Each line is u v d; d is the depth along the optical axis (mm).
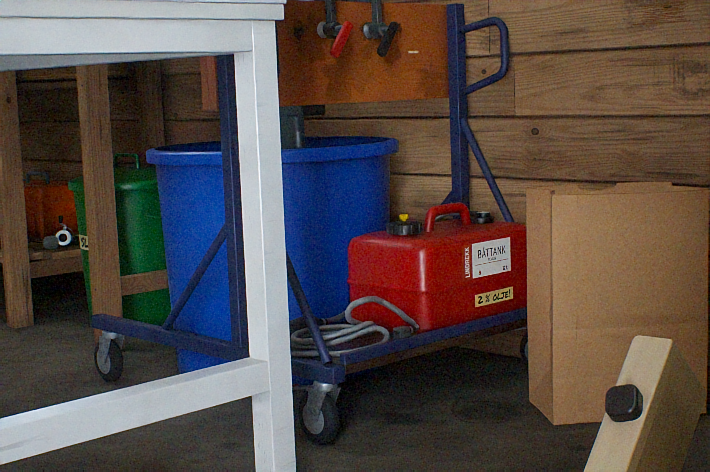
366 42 2479
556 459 1999
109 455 2117
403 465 2001
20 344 3099
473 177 2774
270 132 1809
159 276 3069
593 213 2150
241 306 2258
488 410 2313
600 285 2172
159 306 3232
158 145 3603
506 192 2692
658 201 2155
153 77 3574
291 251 2476
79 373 2751
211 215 2486
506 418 2253
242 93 1804
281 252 1841
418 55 2590
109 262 2955
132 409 1660
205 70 2233
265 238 1816
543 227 2268
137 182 3137
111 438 2222
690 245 2184
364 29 2468
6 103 3248
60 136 4138
